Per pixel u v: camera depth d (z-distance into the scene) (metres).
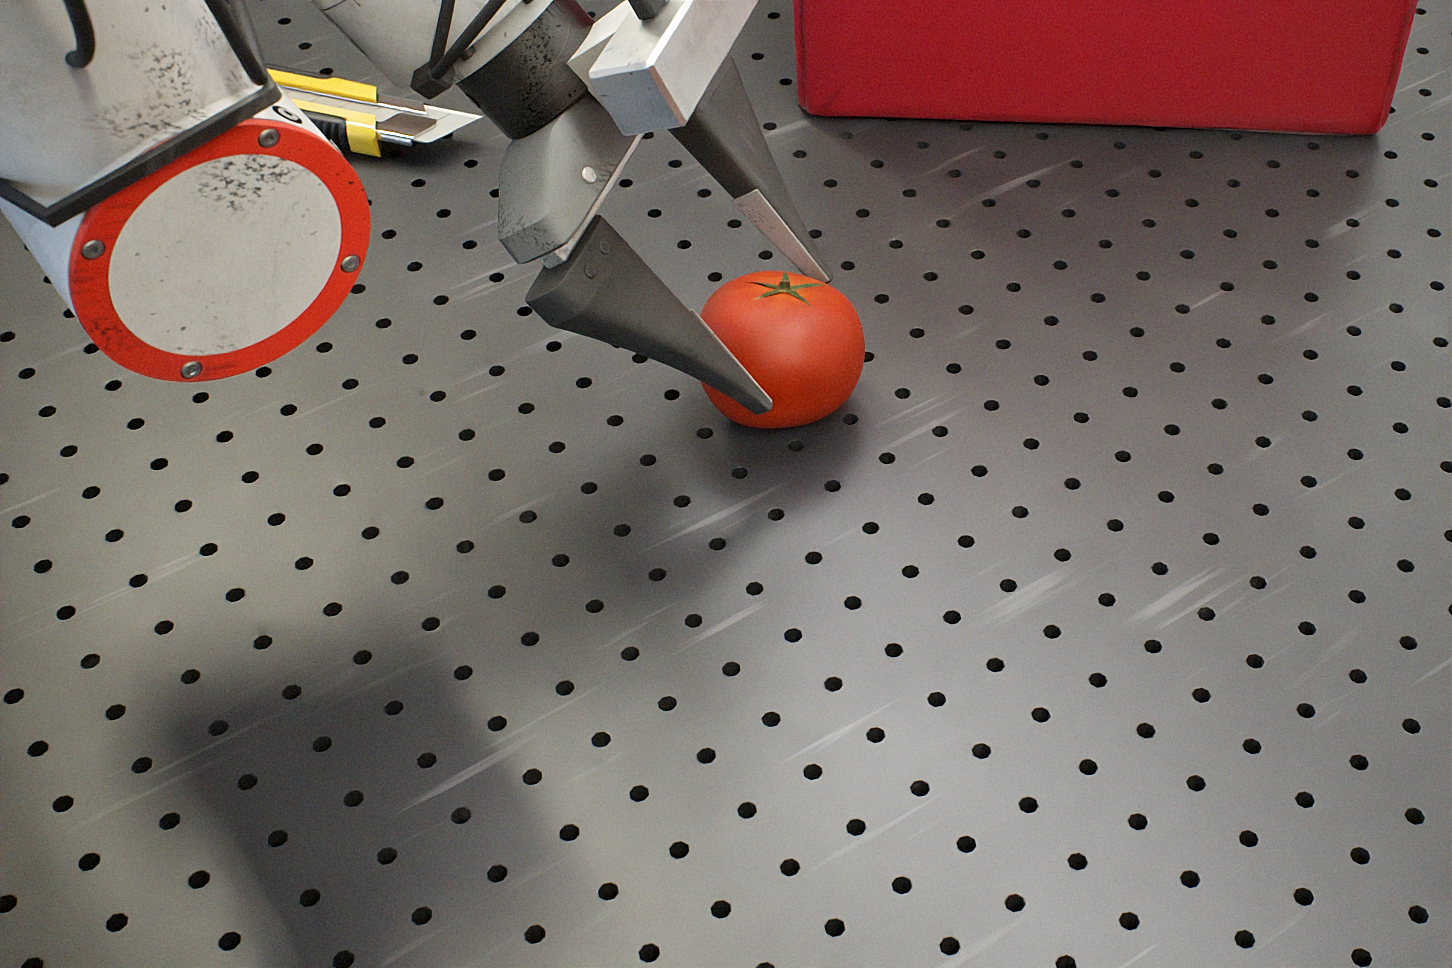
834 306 0.693
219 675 0.626
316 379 0.728
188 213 0.475
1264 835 0.596
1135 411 0.732
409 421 0.714
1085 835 0.594
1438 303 0.784
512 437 0.710
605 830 0.589
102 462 0.693
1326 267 0.798
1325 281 0.792
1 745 0.603
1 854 0.575
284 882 0.572
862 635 0.648
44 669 0.625
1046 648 0.646
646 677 0.632
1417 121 0.877
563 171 0.612
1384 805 0.606
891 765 0.610
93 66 0.443
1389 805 0.606
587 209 0.616
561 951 0.558
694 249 0.792
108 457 0.695
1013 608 0.659
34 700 0.616
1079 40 0.826
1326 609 0.663
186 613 0.644
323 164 0.493
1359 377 0.750
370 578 0.658
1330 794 0.608
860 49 0.831
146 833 0.582
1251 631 0.655
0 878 0.569
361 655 0.637
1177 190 0.833
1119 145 0.859
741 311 0.681
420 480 0.692
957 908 0.573
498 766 0.604
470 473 0.696
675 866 0.580
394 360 0.737
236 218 0.485
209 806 0.590
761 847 0.586
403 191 0.813
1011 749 0.616
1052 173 0.839
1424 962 0.566
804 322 0.682
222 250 0.488
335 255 0.512
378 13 0.584
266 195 0.487
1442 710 0.634
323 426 0.710
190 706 0.617
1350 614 0.662
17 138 0.449
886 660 0.640
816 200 0.819
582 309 0.611
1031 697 0.631
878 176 0.833
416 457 0.700
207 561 0.661
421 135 0.821
